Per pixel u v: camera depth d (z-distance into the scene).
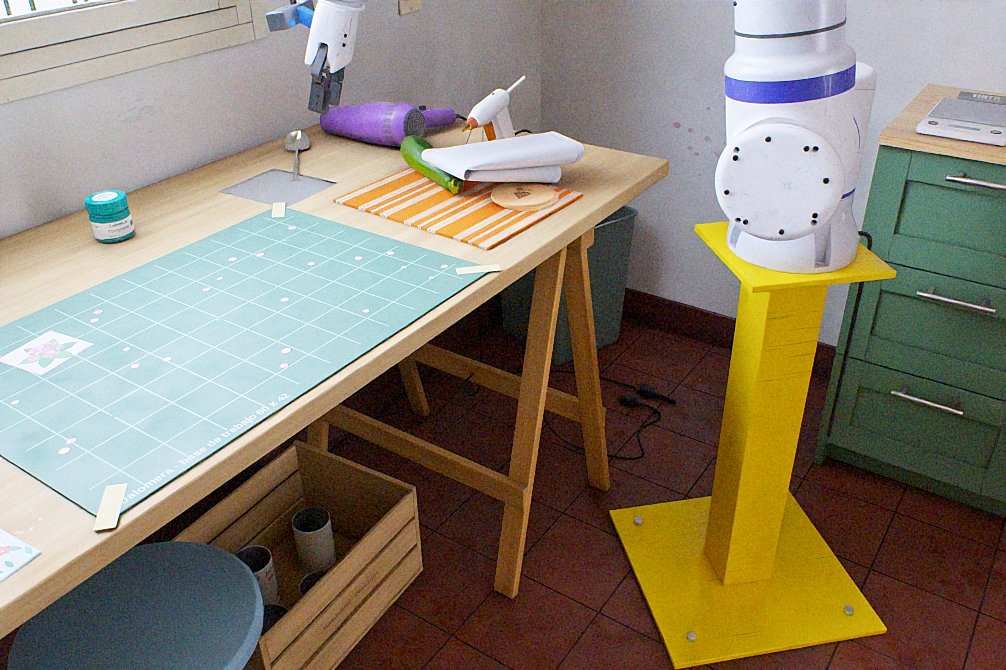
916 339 1.769
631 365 2.422
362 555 1.560
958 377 1.746
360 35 1.838
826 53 1.043
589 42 2.330
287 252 1.251
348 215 1.372
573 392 2.314
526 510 1.639
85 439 0.881
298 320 1.082
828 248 1.311
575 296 1.607
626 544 1.814
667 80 2.251
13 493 0.816
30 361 1.009
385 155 1.611
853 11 1.933
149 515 0.796
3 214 1.325
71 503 0.803
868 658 1.577
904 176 1.638
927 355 1.762
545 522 1.892
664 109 2.291
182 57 1.490
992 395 1.723
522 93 2.409
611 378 2.368
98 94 1.397
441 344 2.403
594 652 1.597
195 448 0.865
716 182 1.134
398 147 1.649
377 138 1.618
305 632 1.466
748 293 1.455
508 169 1.381
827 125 1.069
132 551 1.198
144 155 1.495
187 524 1.803
